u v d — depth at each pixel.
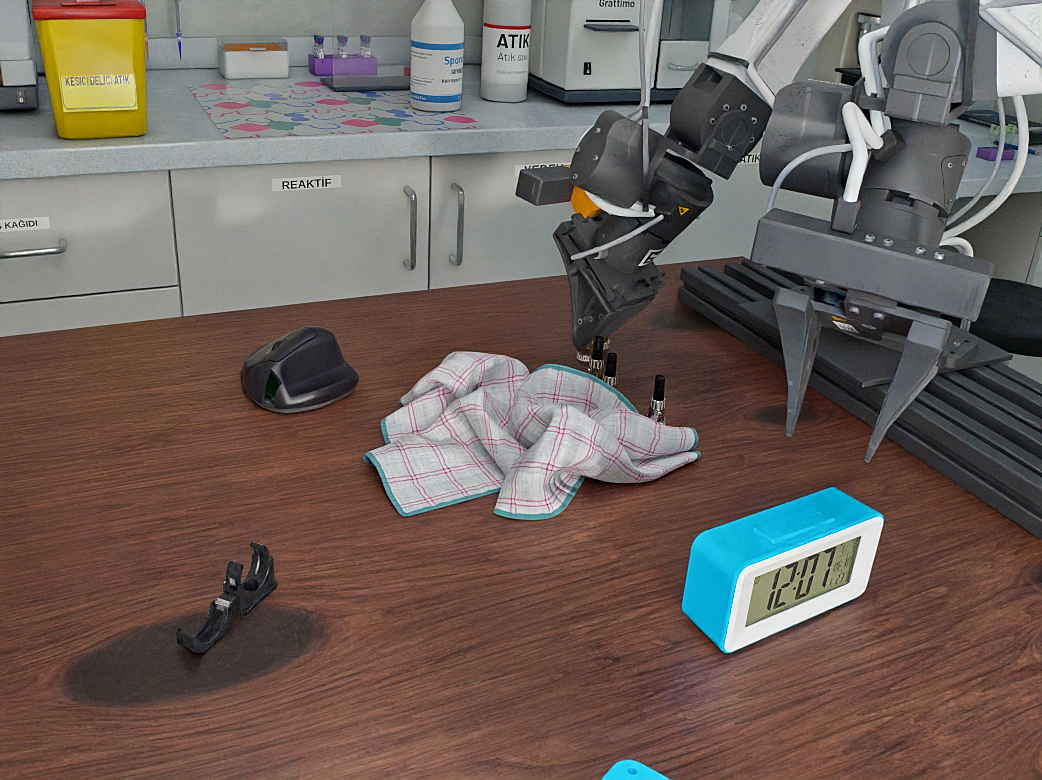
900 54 0.569
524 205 1.756
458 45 1.693
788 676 0.619
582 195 0.950
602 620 0.657
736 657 0.632
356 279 1.686
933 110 0.570
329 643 0.622
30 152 1.370
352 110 1.707
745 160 1.906
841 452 0.879
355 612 0.650
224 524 0.729
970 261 0.524
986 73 0.555
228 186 1.532
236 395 0.910
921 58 0.565
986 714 0.597
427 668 0.608
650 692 0.600
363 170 1.609
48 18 1.338
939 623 0.673
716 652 0.635
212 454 0.815
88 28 1.366
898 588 0.706
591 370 0.950
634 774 0.492
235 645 0.615
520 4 1.777
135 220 1.497
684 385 0.982
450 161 1.663
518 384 0.895
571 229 0.933
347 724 0.563
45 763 0.523
